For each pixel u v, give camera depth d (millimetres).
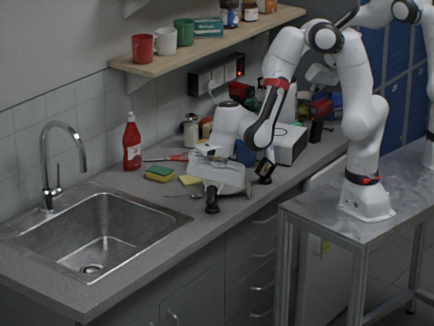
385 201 3300
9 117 3138
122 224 3443
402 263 4758
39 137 3191
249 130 3141
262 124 3139
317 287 4006
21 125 3195
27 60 3147
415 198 3449
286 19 4003
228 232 3369
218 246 3338
